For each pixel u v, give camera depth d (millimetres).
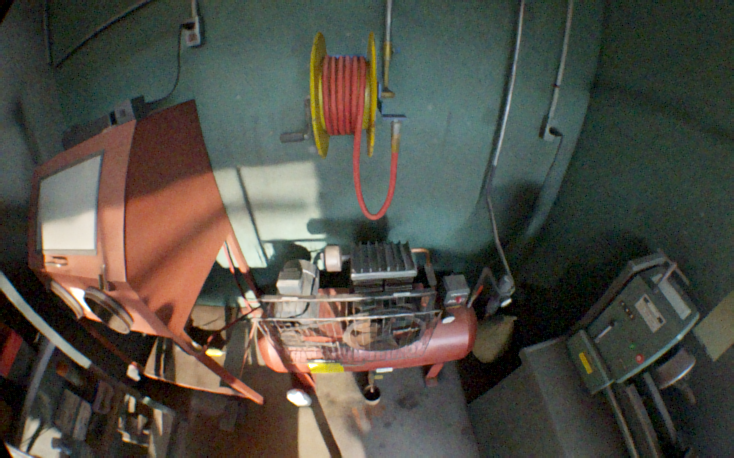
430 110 804
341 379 1267
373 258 802
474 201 1076
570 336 602
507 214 1147
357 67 469
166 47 494
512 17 581
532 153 940
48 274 326
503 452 683
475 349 1324
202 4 442
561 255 1084
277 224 1038
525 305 1389
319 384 1229
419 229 1145
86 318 620
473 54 678
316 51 407
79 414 297
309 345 907
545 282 1208
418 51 668
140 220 444
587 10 511
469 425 1036
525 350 628
